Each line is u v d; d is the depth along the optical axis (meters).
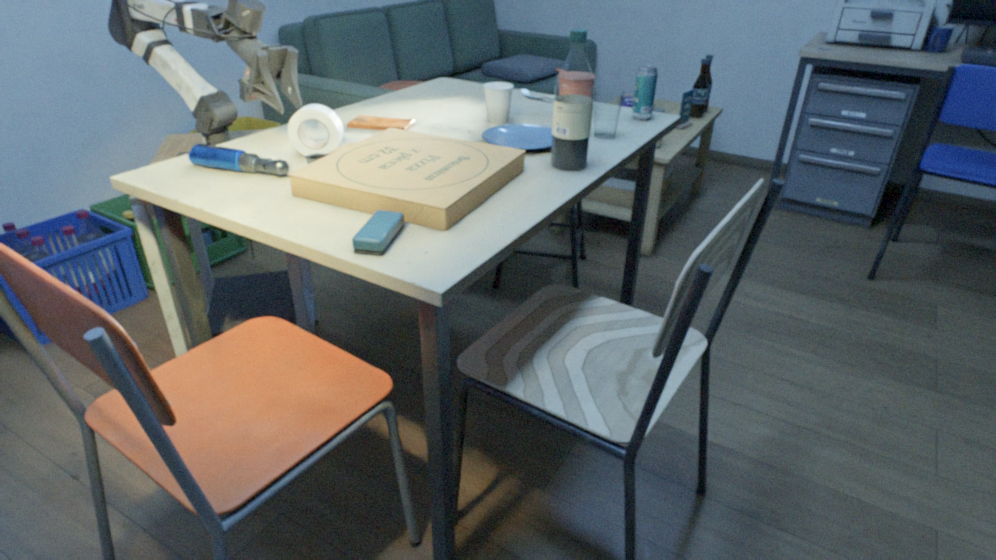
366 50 2.839
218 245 2.416
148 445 1.009
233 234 2.462
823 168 2.807
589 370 1.203
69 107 2.127
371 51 2.868
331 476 1.530
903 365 1.960
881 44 2.648
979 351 2.032
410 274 0.914
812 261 2.553
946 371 1.937
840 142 2.728
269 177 1.239
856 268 2.508
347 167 1.172
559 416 1.089
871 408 1.782
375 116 1.631
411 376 1.868
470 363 1.210
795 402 1.798
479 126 1.570
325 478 1.524
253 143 1.421
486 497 1.483
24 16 1.952
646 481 1.534
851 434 1.690
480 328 2.093
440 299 0.876
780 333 2.100
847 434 1.689
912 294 2.338
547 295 1.436
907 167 3.129
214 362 1.200
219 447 1.011
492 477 1.536
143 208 1.341
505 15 3.917
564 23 3.739
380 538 1.380
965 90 2.057
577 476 1.544
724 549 1.372
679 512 1.456
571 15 3.697
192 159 1.262
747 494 1.505
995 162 2.311
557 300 1.417
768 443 1.654
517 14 3.872
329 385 1.148
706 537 1.398
